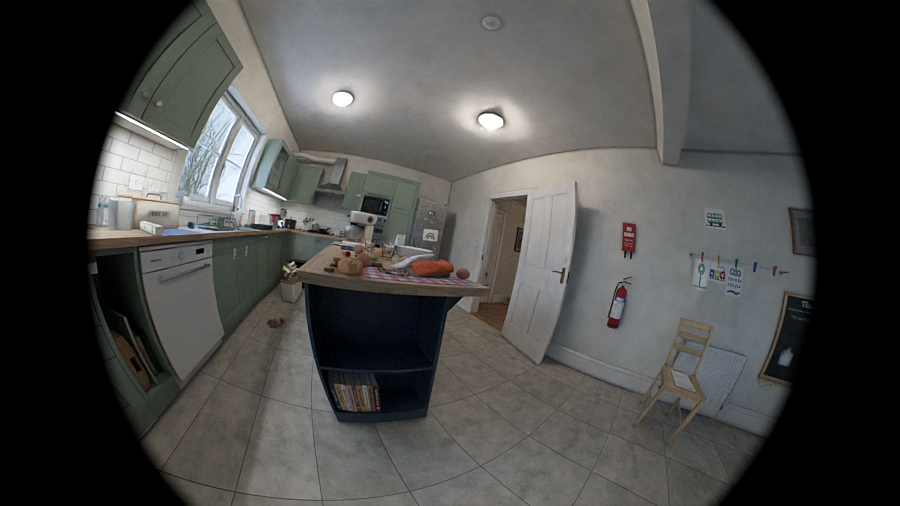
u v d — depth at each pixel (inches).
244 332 21.93
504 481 9.20
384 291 23.17
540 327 67.34
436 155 117.10
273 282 65.30
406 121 75.18
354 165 121.09
